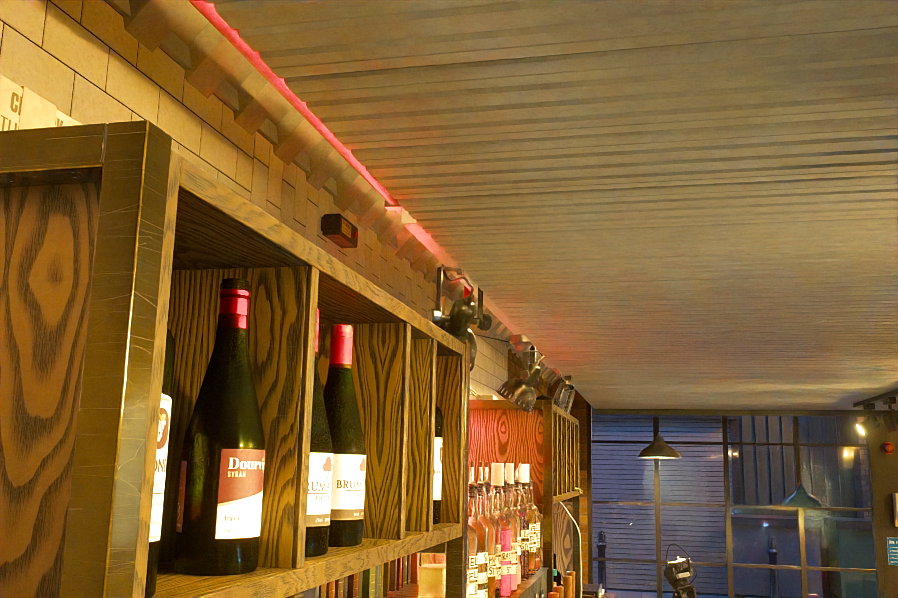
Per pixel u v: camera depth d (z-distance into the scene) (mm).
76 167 647
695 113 860
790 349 2503
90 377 610
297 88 821
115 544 590
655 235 1310
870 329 2122
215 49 1654
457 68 775
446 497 1675
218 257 931
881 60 747
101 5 1397
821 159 979
